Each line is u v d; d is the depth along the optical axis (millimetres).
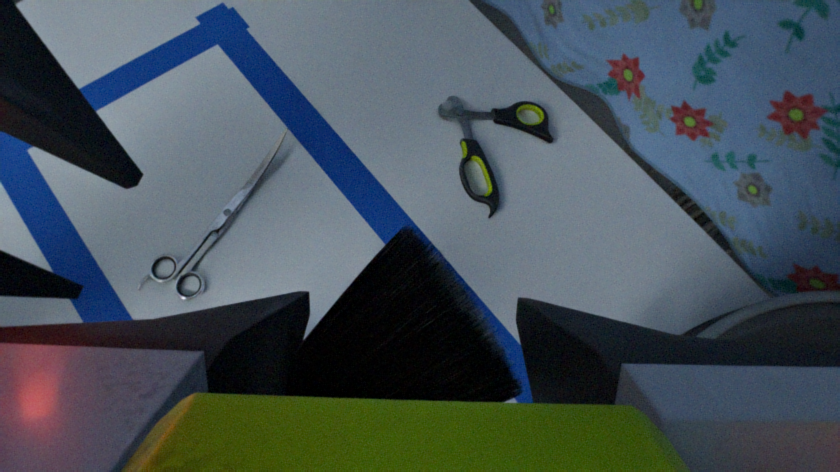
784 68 366
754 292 492
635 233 505
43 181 489
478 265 485
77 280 459
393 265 101
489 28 580
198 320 83
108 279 461
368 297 102
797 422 52
